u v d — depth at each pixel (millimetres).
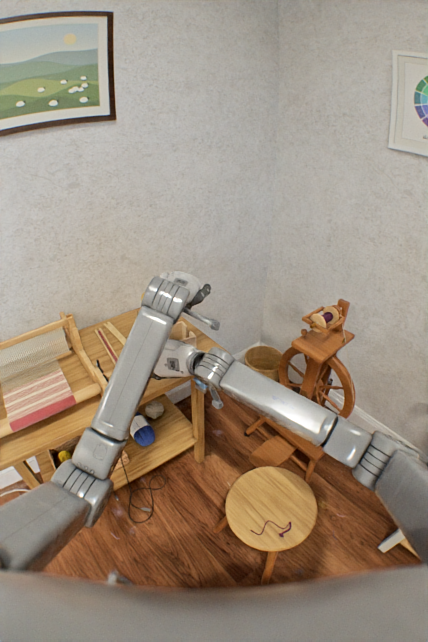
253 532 807
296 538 777
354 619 66
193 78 1006
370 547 1044
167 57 900
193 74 996
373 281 1296
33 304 1067
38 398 778
